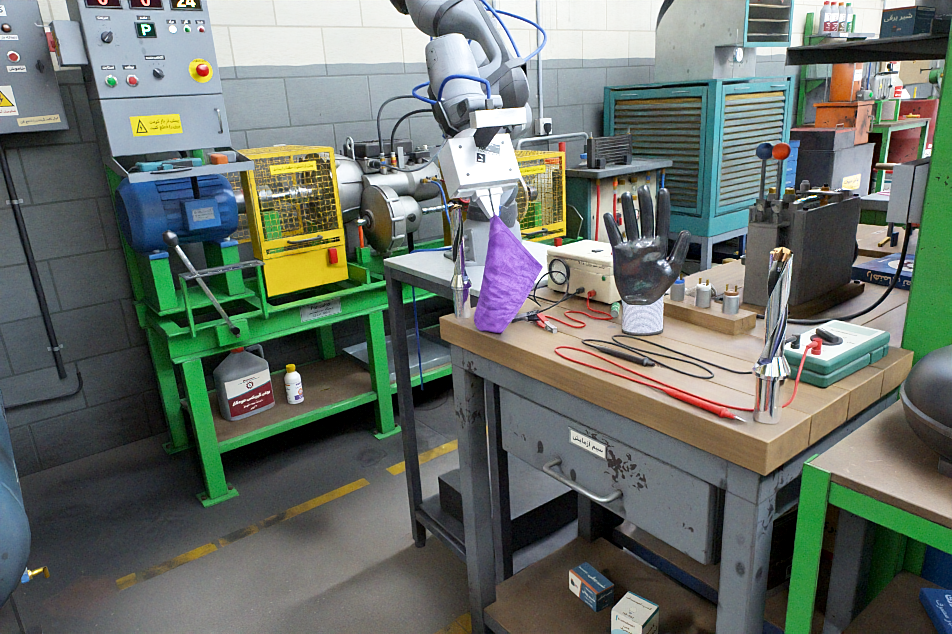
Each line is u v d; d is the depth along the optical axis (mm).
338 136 3009
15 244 2361
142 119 2126
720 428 804
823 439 877
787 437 783
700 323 1129
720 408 817
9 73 2116
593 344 1079
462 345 1221
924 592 980
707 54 3517
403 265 1649
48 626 1772
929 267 957
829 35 5023
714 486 863
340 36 2914
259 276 2198
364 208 2636
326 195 2667
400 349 1787
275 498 2293
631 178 3339
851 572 1095
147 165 2050
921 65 6468
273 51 2755
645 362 977
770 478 806
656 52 3760
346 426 2777
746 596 848
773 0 3571
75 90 2370
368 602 1788
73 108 2378
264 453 2599
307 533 2093
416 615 1732
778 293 747
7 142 2284
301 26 2802
